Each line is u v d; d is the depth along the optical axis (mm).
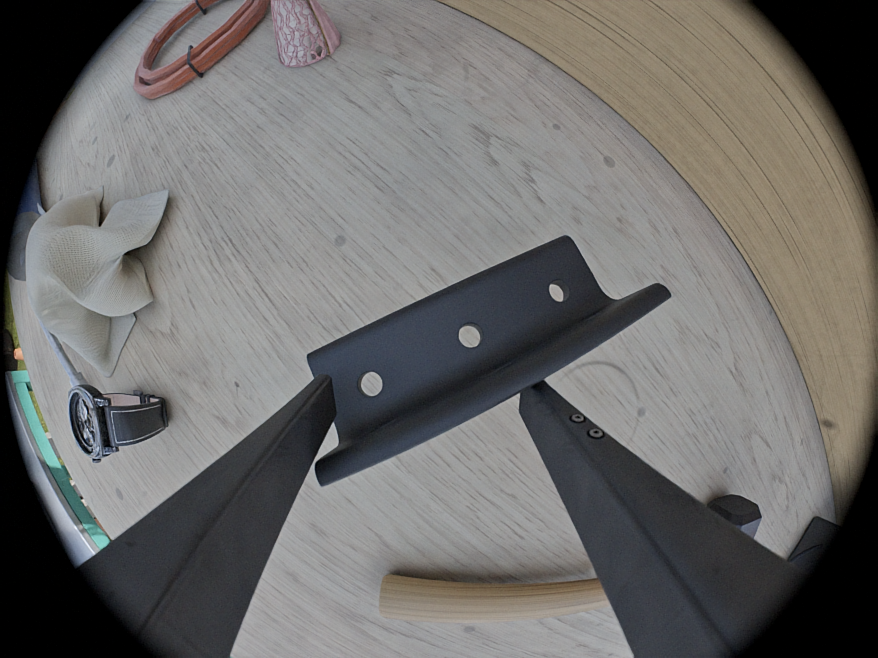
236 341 163
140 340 160
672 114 140
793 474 172
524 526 164
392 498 162
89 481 151
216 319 163
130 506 153
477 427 165
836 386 135
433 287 167
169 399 159
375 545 161
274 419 62
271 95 169
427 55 173
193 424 159
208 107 167
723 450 170
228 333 163
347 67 171
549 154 172
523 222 170
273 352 163
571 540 164
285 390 163
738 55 74
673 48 101
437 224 169
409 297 167
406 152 170
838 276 98
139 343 160
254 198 166
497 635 160
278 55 163
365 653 156
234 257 164
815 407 171
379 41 173
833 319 117
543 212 171
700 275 173
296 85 170
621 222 172
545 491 165
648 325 170
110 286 123
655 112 149
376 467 163
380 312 166
